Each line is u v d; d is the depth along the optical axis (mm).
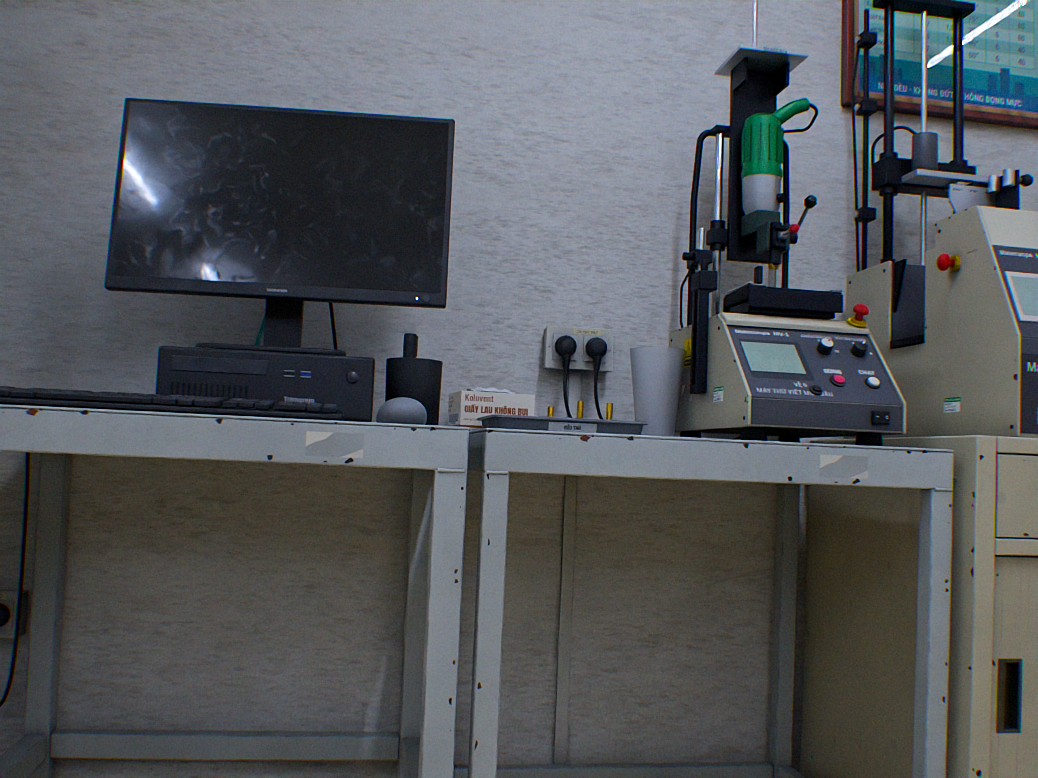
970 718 1278
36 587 1547
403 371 1416
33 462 1614
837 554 1664
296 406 1210
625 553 1766
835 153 1881
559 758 1713
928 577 1305
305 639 1668
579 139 1799
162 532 1640
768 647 1799
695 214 1706
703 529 1793
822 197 1871
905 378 1599
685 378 1606
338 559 1685
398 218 1498
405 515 1707
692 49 1846
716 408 1460
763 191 1606
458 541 1202
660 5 1841
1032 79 1953
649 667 1761
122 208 1460
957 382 1456
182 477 1651
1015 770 1297
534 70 1793
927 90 1912
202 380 1335
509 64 1786
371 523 1697
